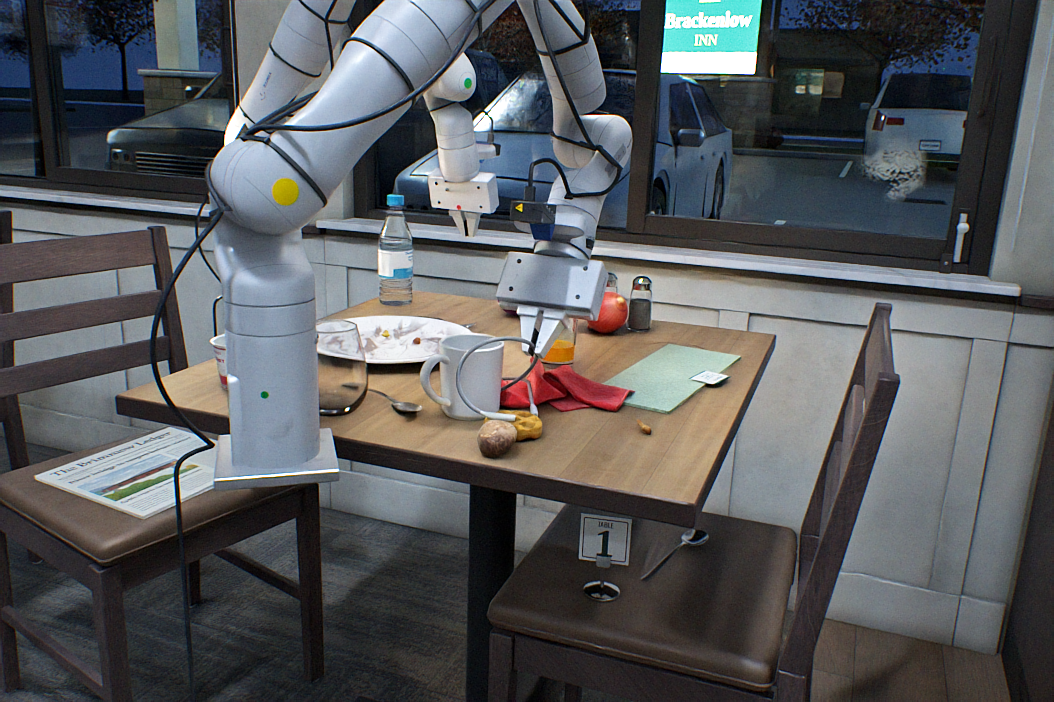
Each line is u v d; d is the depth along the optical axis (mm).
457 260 2196
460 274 2202
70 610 2002
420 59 889
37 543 1497
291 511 1658
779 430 2019
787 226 1965
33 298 2759
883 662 1922
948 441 1894
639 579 1307
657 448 1053
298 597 1763
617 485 949
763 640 1170
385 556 2283
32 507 1476
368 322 1501
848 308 1893
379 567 2229
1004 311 1787
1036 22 1667
